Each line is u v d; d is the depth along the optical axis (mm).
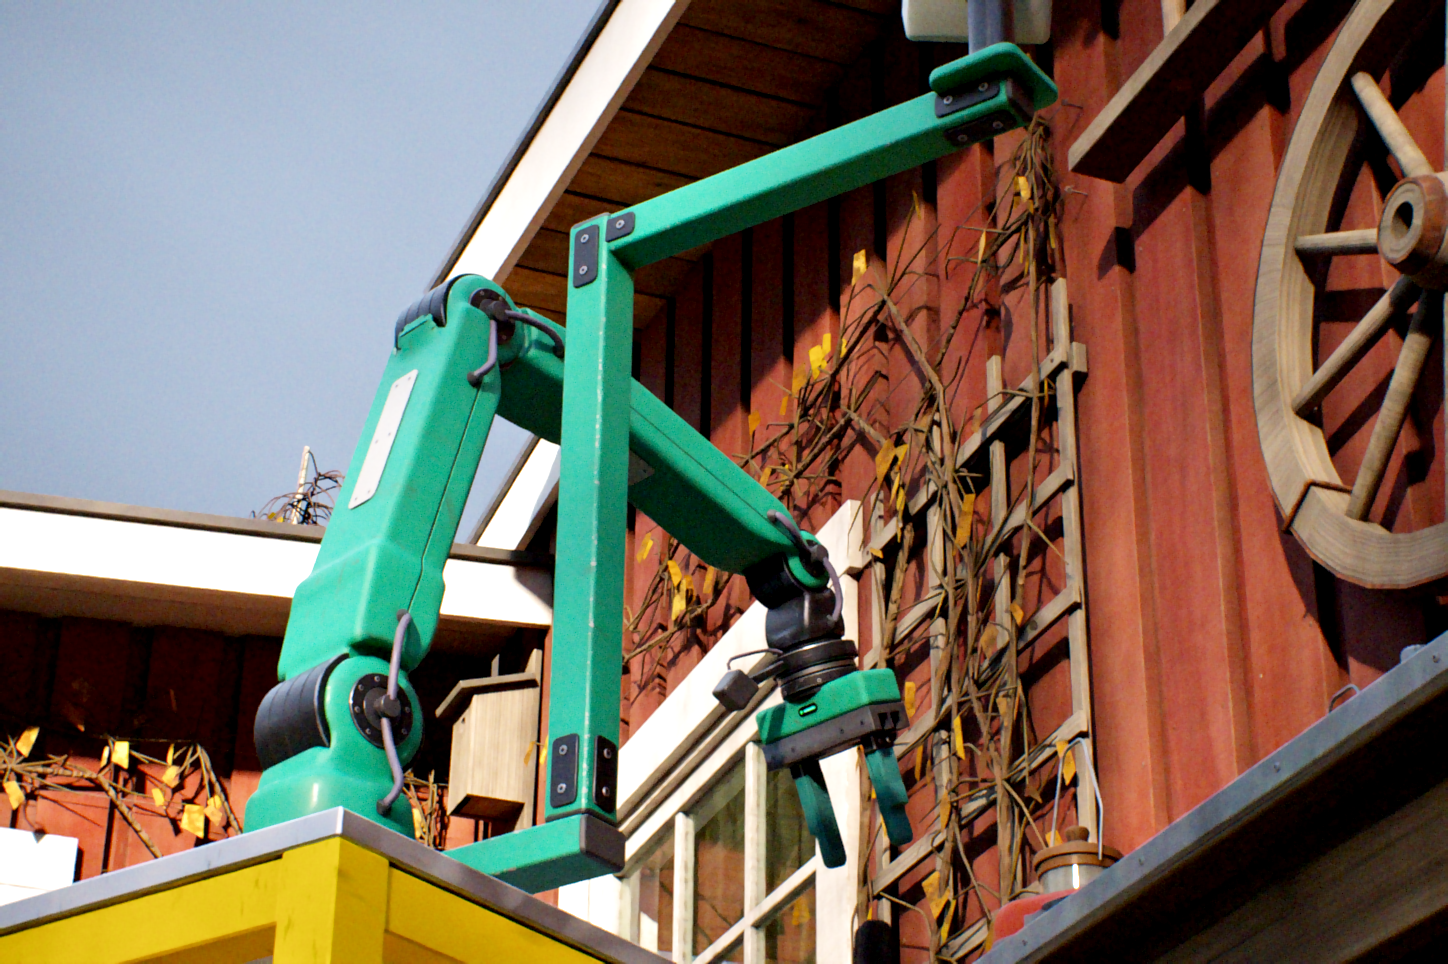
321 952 1349
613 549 1723
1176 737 2994
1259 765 1644
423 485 1917
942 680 3502
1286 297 2833
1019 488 3488
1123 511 3211
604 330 1782
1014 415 3466
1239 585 2968
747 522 2153
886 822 2145
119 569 5104
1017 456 3511
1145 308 3251
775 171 1754
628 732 4849
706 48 4340
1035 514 3355
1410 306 2647
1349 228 2852
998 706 3305
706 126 4538
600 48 4335
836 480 4122
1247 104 3112
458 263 5001
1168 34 3104
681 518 2163
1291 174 2851
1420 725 1525
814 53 4337
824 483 4136
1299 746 1606
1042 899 2058
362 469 1959
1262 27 3047
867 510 3954
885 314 4074
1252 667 2911
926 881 3390
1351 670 2695
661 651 4624
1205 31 3053
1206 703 2946
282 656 1886
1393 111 2729
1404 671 1520
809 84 4420
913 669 3693
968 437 3667
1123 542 3197
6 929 1499
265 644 5556
